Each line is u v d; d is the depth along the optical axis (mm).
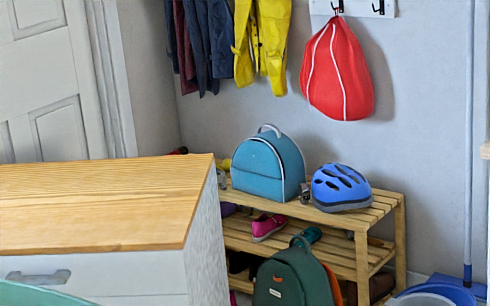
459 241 2885
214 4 3119
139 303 2058
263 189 2978
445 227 2900
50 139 3081
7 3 2846
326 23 2917
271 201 2973
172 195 2264
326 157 3120
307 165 3190
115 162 2555
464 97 2687
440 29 2658
